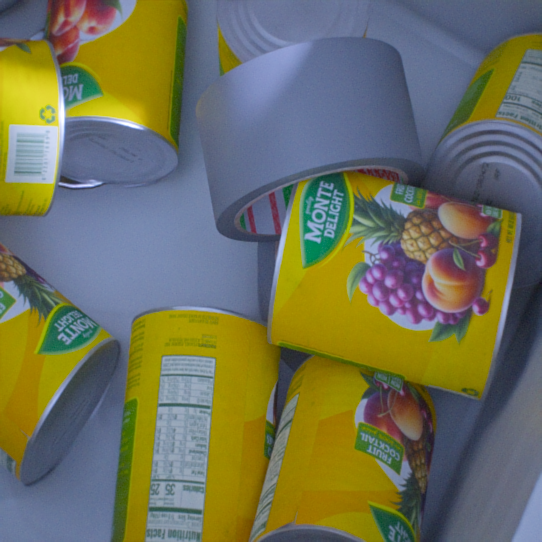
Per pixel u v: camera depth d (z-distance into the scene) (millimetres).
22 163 630
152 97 672
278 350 656
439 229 582
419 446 619
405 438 611
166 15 689
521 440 478
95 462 686
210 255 717
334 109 577
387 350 588
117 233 720
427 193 601
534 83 644
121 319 707
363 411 609
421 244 578
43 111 630
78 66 668
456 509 593
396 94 598
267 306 665
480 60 749
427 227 582
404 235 580
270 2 647
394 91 597
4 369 623
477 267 574
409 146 595
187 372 623
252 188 581
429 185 638
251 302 710
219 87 597
